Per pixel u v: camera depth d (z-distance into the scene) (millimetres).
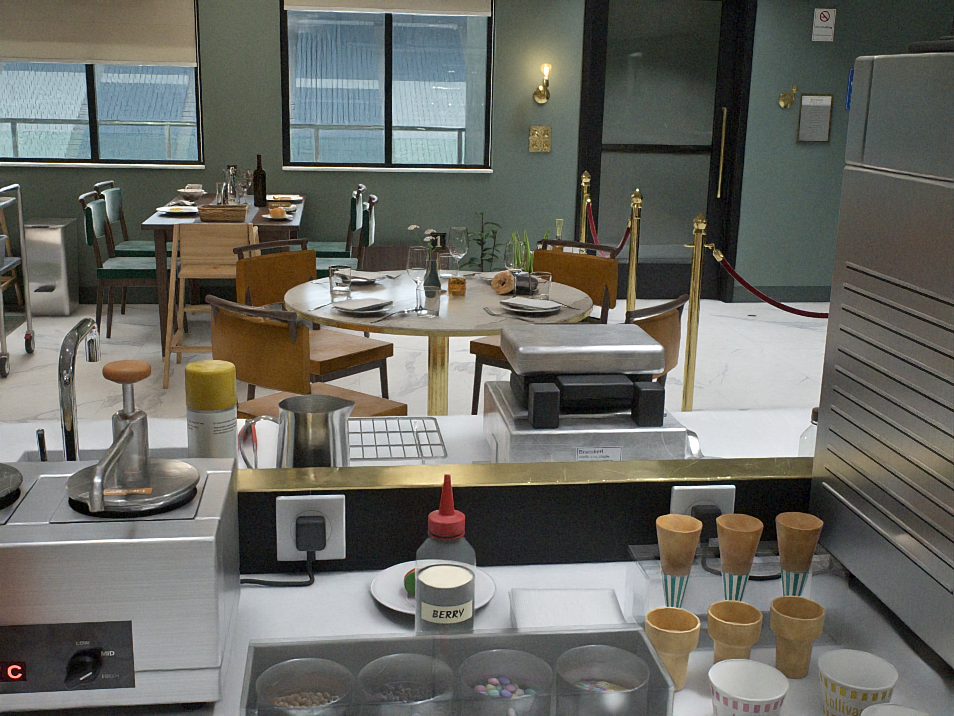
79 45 7002
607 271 4564
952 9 7635
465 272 4477
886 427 1236
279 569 1381
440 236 3998
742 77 7560
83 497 1069
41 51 6982
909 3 7585
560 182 7576
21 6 6905
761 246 7876
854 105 1304
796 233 7886
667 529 1202
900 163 1200
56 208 7190
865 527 1287
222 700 1101
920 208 1161
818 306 7885
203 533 1038
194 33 7072
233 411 1448
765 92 7607
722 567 1240
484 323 3543
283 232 5837
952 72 1100
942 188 1119
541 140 7480
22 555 1009
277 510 1353
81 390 5376
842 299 1339
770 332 7011
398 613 1287
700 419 2064
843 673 1121
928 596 1153
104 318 6955
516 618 1209
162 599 1037
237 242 5415
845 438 1328
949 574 1113
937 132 1127
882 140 1239
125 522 1060
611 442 1645
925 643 1249
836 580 1402
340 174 7370
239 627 1246
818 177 7805
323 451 1501
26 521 1057
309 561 1353
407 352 6276
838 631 1271
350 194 7411
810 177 7798
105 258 7307
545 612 1224
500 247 7633
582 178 6915
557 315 3692
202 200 6797
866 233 1278
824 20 7535
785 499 1449
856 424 1300
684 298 3537
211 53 7079
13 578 1014
